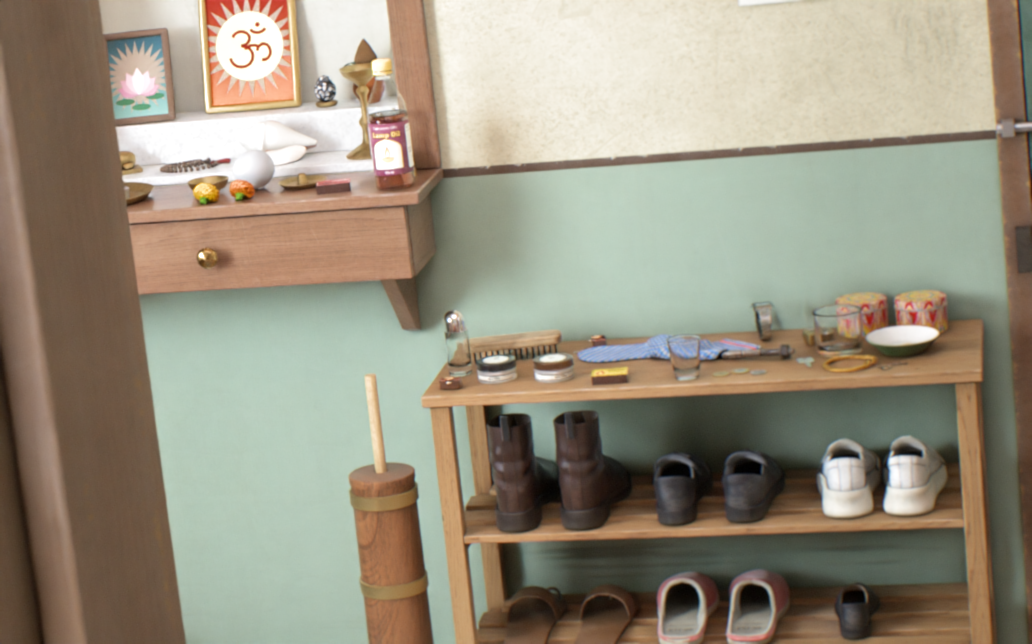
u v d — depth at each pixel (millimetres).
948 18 4004
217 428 4511
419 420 4400
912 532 4193
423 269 4341
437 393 4086
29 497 661
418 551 4156
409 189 4136
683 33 4131
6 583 650
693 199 4183
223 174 4409
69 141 713
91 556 673
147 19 4622
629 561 4345
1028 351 4068
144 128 4554
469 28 4231
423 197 4144
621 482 4191
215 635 4598
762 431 4231
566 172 4235
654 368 4059
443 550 4438
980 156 4034
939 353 3925
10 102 641
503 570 4401
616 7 4153
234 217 4220
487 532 4123
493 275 4308
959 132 4035
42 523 661
